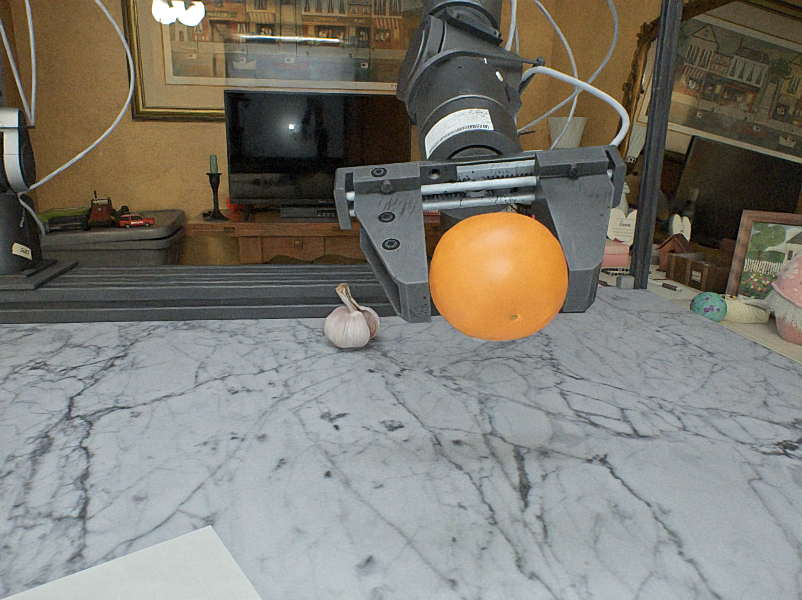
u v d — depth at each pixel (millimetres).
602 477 395
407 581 301
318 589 294
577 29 2516
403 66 440
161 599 286
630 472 402
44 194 2630
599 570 311
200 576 301
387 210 301
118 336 646
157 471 393
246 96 2360
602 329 699
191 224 2303
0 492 368
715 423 473
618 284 888
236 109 2366
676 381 554
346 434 446
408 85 389
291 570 307
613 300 824
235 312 706
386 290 293
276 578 301
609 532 341
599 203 291
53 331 658
